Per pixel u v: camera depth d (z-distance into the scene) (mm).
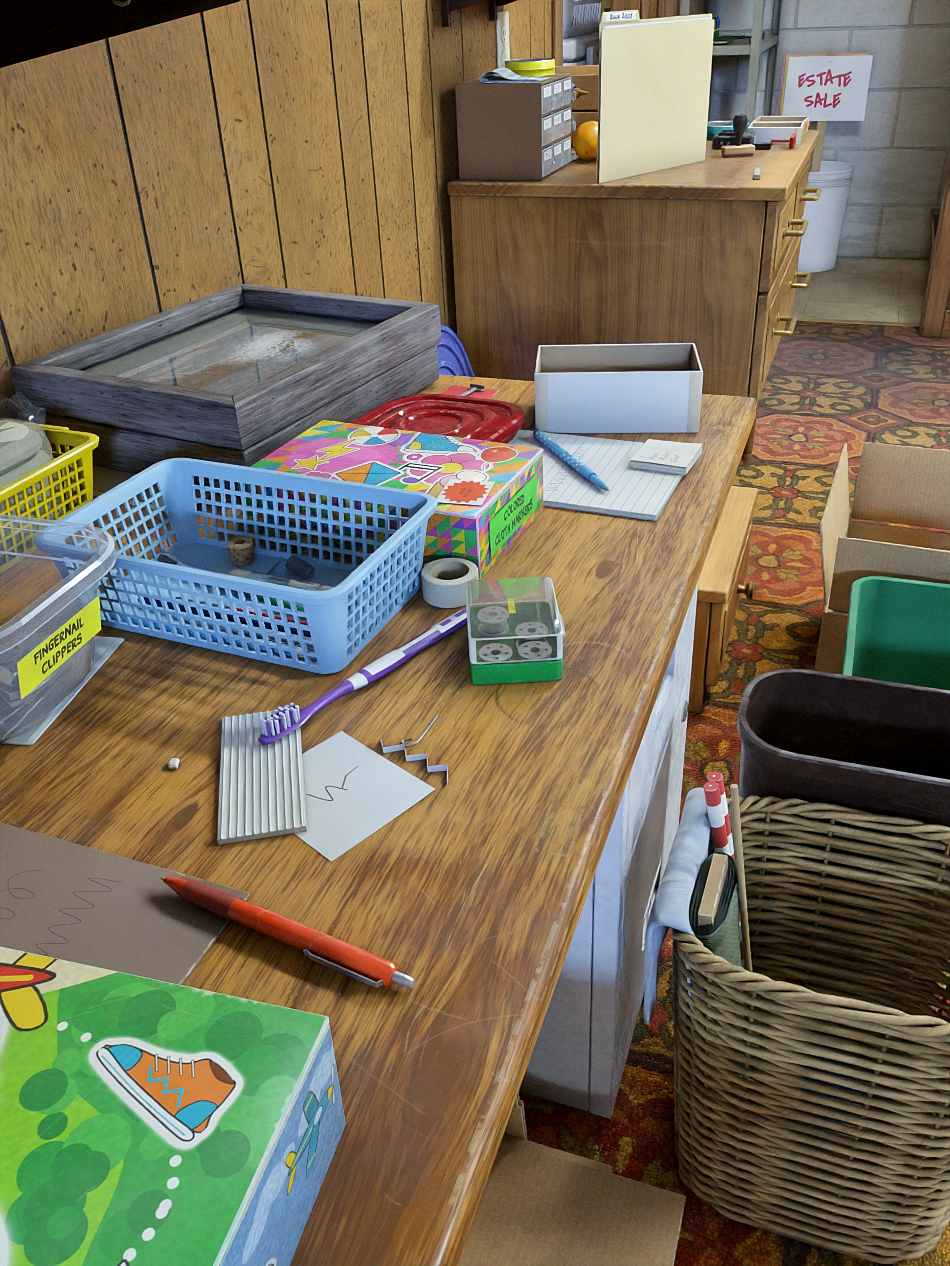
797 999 771
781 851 975
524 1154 905
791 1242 973
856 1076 802
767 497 2348
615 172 1742
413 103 1669
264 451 871
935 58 3812
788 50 3950
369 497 723
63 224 987
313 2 1346
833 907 985
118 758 582
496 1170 894
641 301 1805
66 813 544
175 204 1140
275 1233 329
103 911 482
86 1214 300
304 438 844
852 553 1478
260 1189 313
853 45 3874
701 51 1783
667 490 843
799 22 3893
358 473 779
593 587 724
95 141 1011
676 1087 971
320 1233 355
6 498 757
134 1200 303
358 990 440
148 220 1102
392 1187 368
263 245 1317
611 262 1788
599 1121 1084
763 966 1049
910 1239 922
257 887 494
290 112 1332
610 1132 1073
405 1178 370
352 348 950
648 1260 826
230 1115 325
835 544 1635
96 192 1023
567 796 540
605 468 886
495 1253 835
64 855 515
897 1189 874
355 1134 385
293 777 556
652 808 1040
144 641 687
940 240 3156
